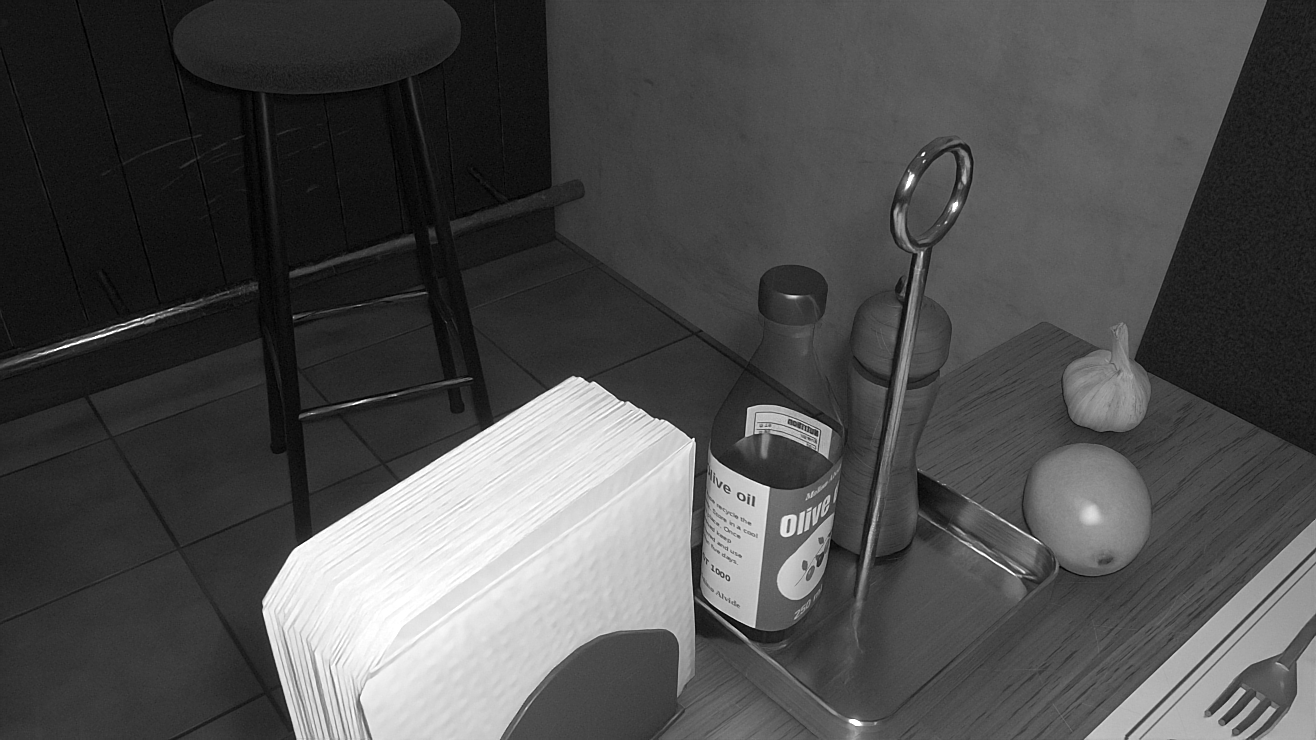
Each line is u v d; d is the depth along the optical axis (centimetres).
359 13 135.6
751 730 52.3
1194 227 120.9
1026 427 72.0
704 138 198.5
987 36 144.7
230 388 200.4
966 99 150.7
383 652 34.7
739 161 193.0
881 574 60.3
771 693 53.1
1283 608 59.3
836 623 57.3
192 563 164.4
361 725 36.2
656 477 43.1
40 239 180.5
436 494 39.9
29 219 178.0
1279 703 53.5
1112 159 136.6
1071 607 59.1
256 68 123.8
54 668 148.0
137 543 167.6
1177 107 127.8
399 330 217.4
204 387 200.5
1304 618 58.7
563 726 44.2
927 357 53.9
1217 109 124.2
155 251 193.5
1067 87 138.1
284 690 39.4
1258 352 119.1
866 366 55.1
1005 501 66.0
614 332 218.5
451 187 225.5
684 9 190.8
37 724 140.7
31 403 191.7
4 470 180.6
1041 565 59.4
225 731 140.4
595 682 44.9
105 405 195.4
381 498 39.7
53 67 170.0
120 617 155.5
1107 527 57.0
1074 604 59.3
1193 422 72.9
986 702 53.9
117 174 183.3
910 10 153.0
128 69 176.9
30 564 163.5
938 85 153.6
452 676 37.4
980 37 145.6
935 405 73.8
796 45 172.6
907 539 61.3
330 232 213.1
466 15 209.6
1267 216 114.6
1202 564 62.0
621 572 43.8
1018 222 150.9
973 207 156.1
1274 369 118.3
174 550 166.7
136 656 149.9
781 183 186.3
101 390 198.5
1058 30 136.4
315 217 209.6
